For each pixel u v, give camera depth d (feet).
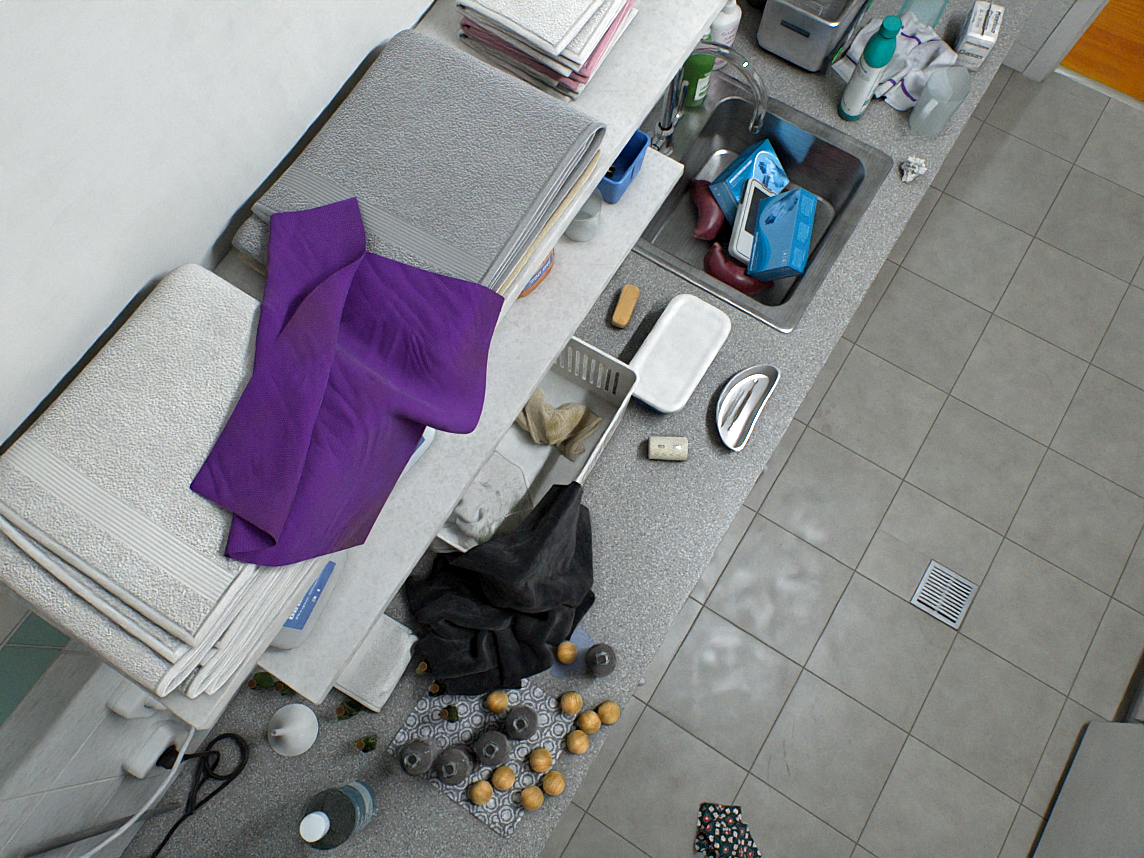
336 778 4.849
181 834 4.773
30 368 2.274
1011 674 7.843
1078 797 7.133
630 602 5.127
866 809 7.515
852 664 7.879
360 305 2.460
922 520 8.275
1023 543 8.200
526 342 3.973
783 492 8.369
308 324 2.309
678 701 7.794
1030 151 9.498
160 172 2.307
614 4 2.787
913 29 6.318
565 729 4.902
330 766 4.869
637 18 2.985
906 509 8.308
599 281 4.064
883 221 5.887
